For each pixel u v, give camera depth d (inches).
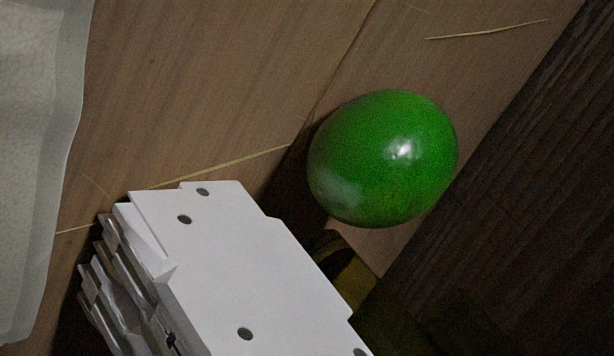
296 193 12.35
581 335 13.92
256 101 10.07
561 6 13.27
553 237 14.33
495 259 15.24
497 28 12.49
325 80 10.65
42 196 8.01
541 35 13.58
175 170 10.07
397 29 10.85
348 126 10.18
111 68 8.21
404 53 11.38
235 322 8.45
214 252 9.34
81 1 6.67
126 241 9.09
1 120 6.85
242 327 8.47
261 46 9.38
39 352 11.14
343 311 9.61
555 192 14.31
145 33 8.15
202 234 9.53
